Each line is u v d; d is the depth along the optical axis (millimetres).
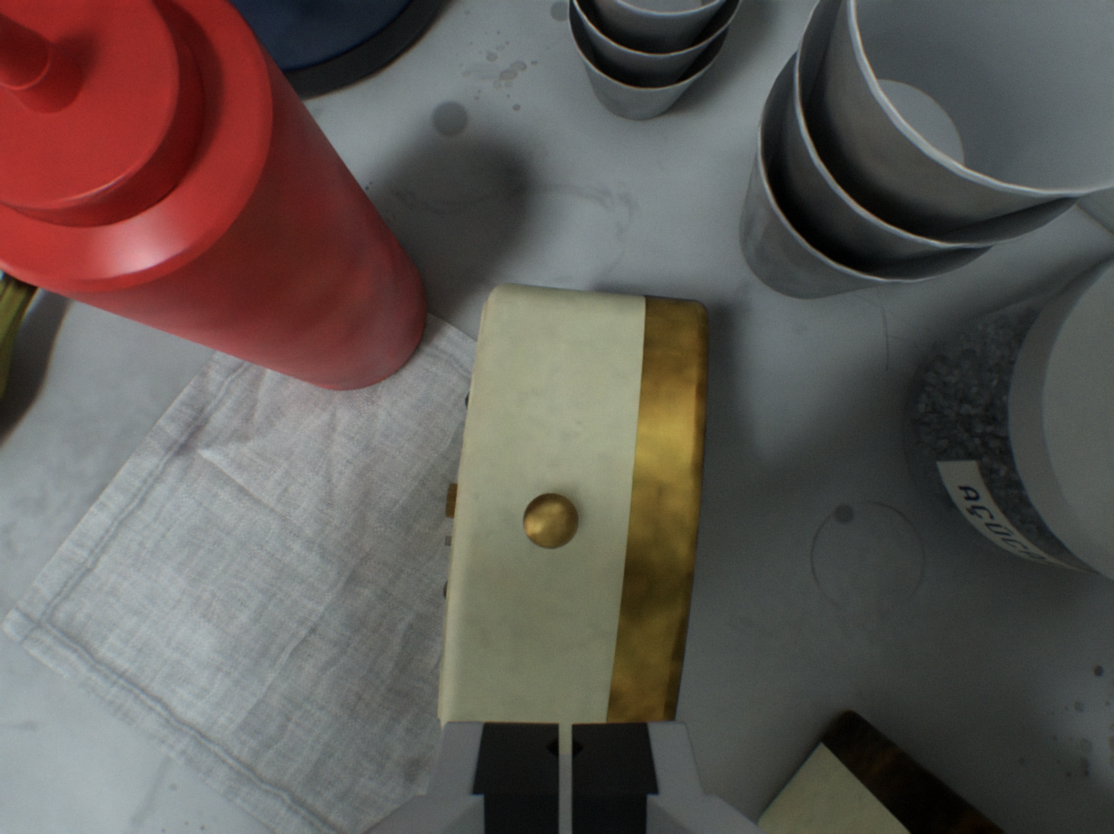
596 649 170
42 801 277
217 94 130
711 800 91
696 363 177
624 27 228
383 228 220
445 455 284
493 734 104
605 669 171
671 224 292
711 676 281
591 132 294
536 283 290
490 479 170
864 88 152
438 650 280
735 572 284
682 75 294
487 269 290
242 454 284
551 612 169
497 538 169
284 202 142
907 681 282
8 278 264
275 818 276
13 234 128
